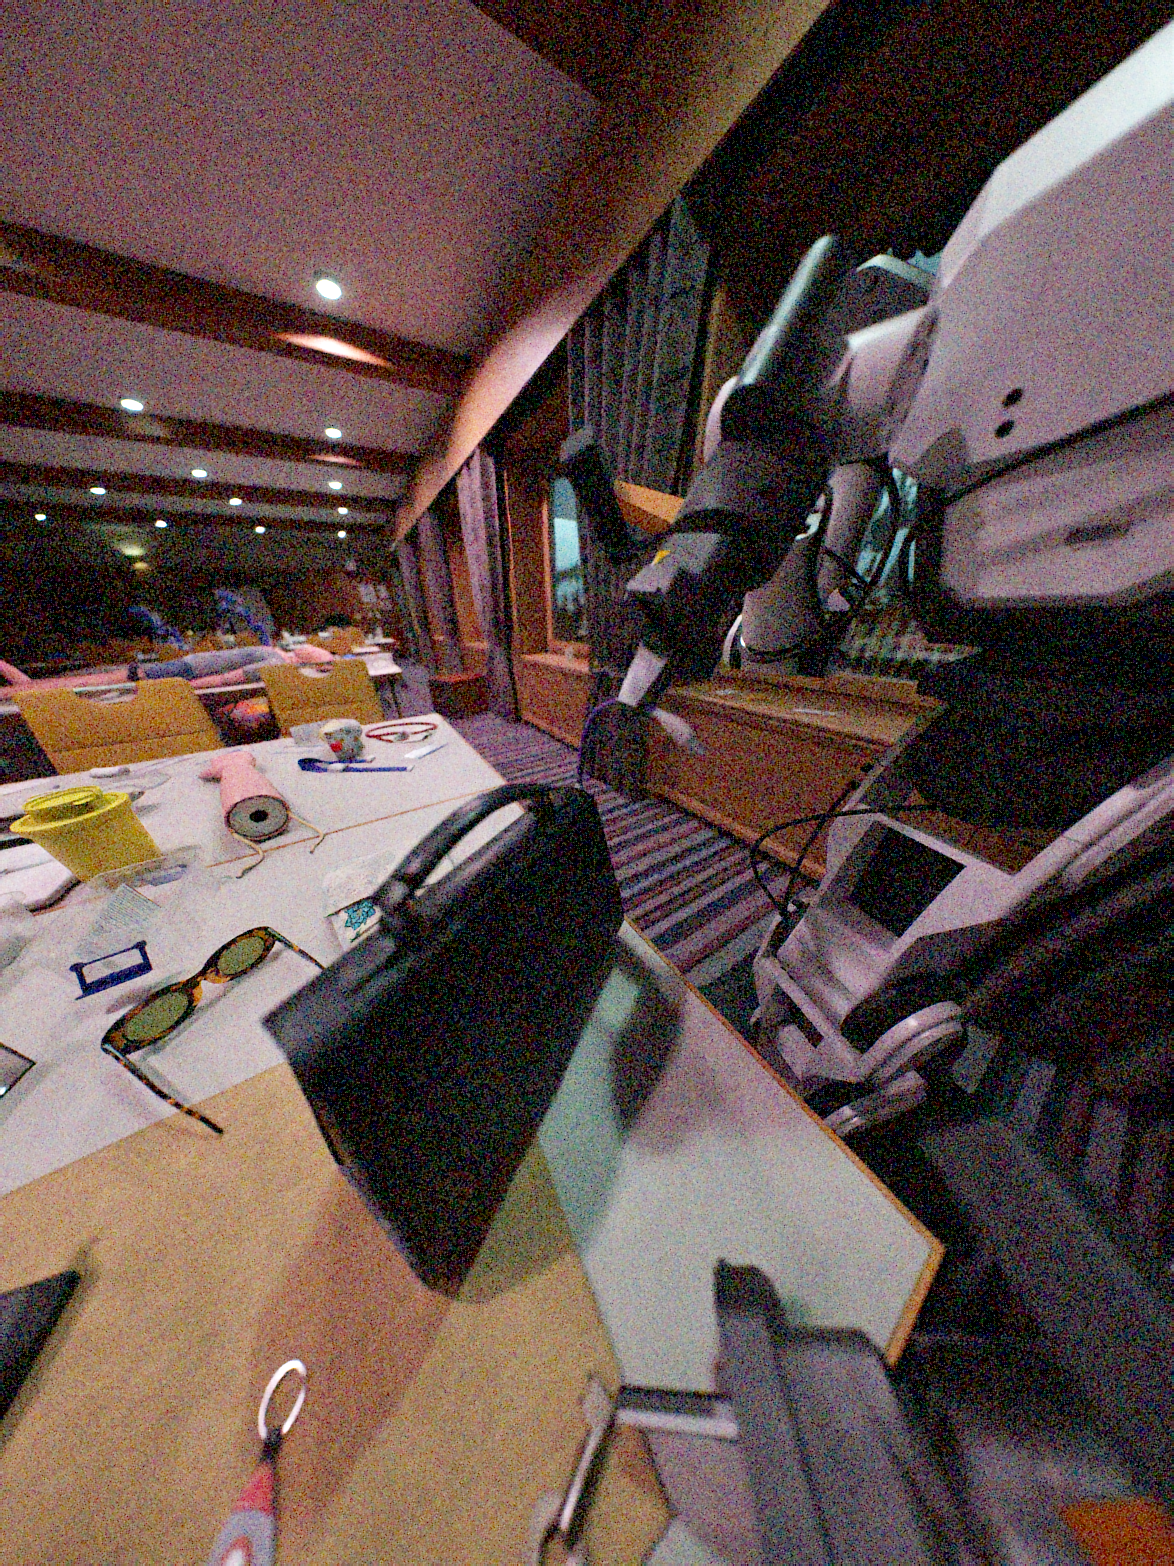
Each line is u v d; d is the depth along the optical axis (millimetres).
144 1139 266
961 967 929
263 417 2948
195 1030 340
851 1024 417
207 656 2107
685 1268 209
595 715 292
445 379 2326
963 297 208
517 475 2549
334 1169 248
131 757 1126
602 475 287
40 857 571
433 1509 153
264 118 1189
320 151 1279
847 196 998
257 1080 298
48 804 481
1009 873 309
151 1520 153
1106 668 243
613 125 1060
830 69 766
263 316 1869
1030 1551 97
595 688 2016
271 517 5851
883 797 418
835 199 1004
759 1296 160
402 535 5139
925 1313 559
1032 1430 111
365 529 6514
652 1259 212
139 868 539
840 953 433
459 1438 166
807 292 191
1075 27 699
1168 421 169
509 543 2743
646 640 256
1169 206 150
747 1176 241
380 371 2212
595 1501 153
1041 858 282
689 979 1069
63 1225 230
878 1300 197
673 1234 220
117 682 1943
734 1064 300
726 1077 292
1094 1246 79
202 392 2596
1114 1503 88
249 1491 156
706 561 214
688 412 1281
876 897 434
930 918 342
